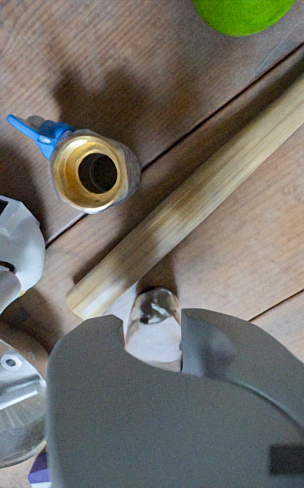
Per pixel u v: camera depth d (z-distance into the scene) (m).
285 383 0.064
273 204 0.186
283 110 0.149
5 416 0.243
